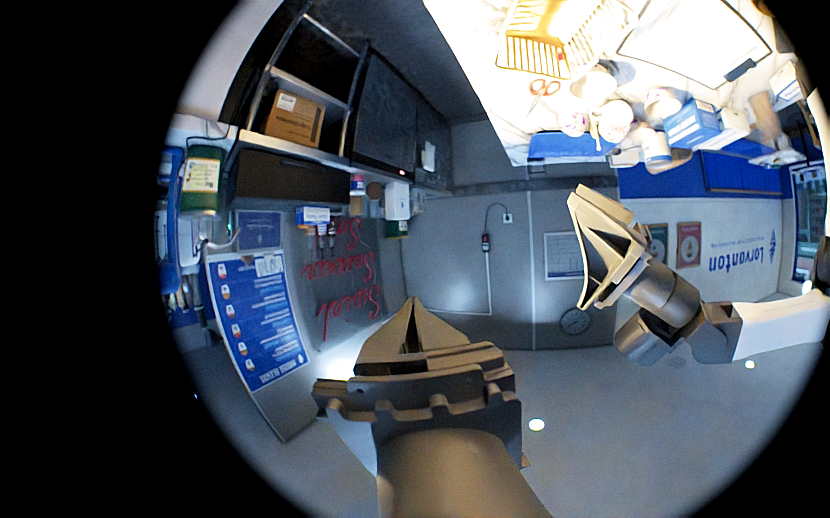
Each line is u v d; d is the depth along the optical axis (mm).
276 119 446
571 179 1929
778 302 80
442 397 56
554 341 2008
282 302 817
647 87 341
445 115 2040
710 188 1555
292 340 813
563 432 915
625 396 1102
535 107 497
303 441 443
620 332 231
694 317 168
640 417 840
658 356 185
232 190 309
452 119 2136
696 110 319
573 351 1919
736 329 108
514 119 567
